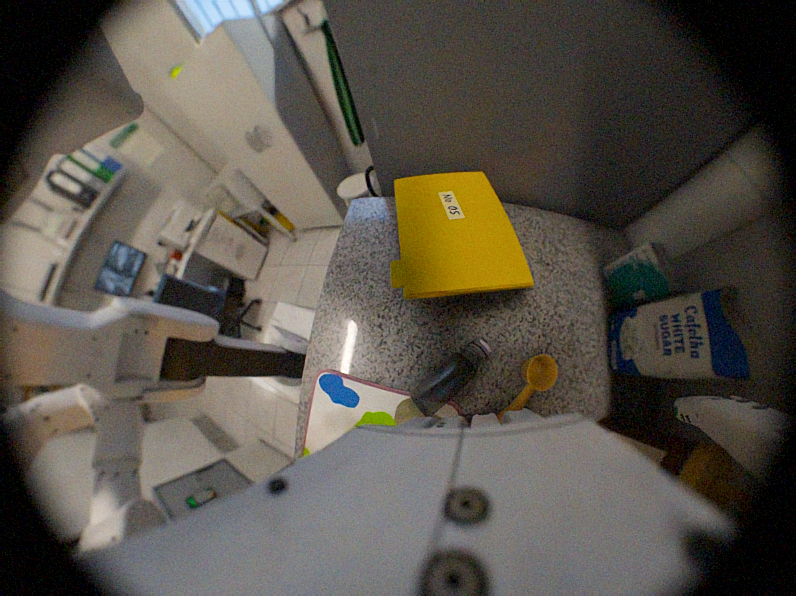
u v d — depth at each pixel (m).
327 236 1.469
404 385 0.187
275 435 1.021
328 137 0.880
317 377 0.203
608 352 0.144
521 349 0.174
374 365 0.200
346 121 0.755
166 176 0.643
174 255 0.728
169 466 0.447
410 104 0.131
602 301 0.163
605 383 0.134
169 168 0.640
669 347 0.064
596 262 0.179
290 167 0.806
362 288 0.232
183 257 0.797
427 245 0.158
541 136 0.124
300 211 1.233
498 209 0.158
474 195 0.168
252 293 1.468
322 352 0.215
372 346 0.207
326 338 0.220
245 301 1.461
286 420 1.047
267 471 0.734
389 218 0.260
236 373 0.380
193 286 0.698
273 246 1.603
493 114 0.122
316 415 0.188
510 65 0.069
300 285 1.362
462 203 0.167
